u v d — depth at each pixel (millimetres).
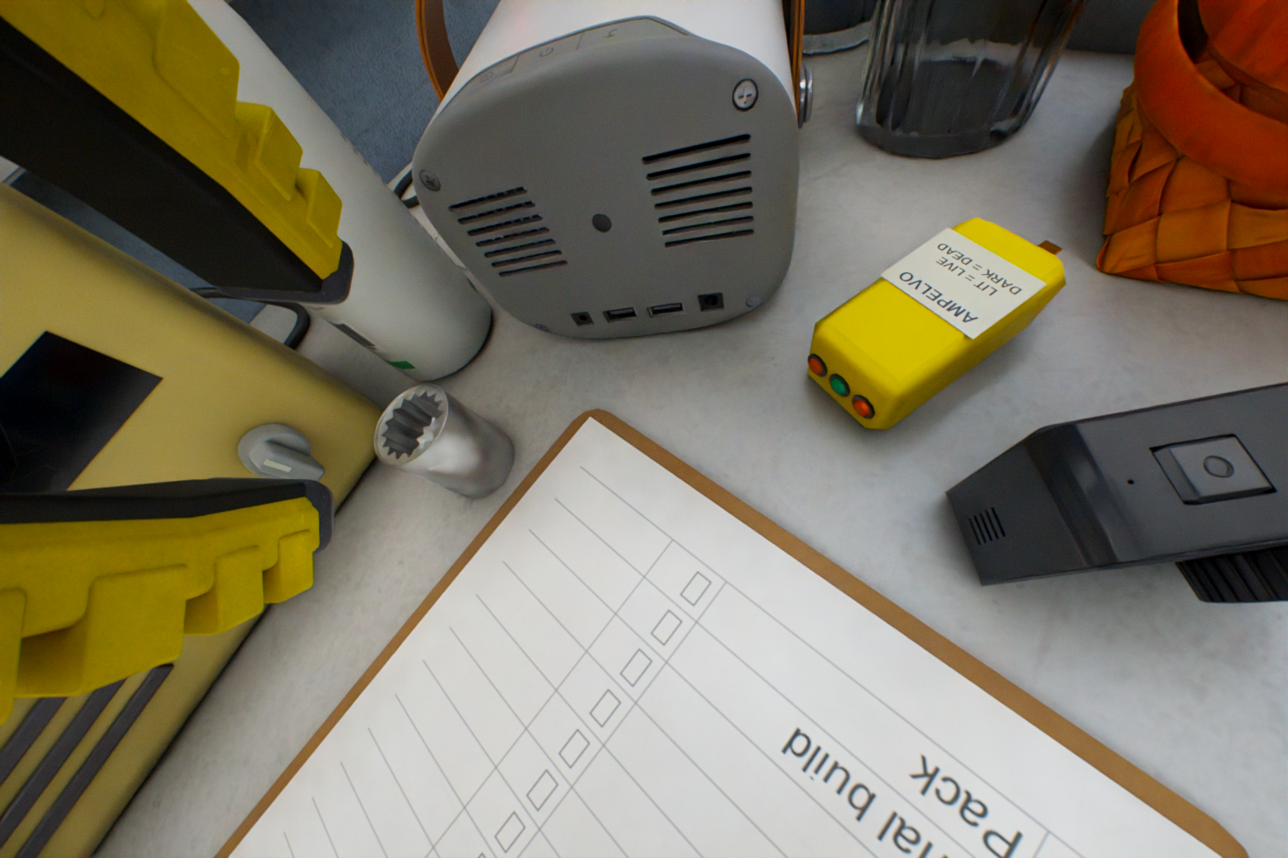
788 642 115
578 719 122
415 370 188
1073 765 89
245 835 136
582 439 160
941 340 109
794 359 153
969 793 92
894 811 94
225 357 126
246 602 51
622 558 138
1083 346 126
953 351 109
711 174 104
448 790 124
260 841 133
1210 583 75
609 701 121
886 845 92
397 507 178
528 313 164
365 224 135
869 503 126
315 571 177
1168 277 123
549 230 125
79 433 105
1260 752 83
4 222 84
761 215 114
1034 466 78
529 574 145
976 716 97
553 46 89
